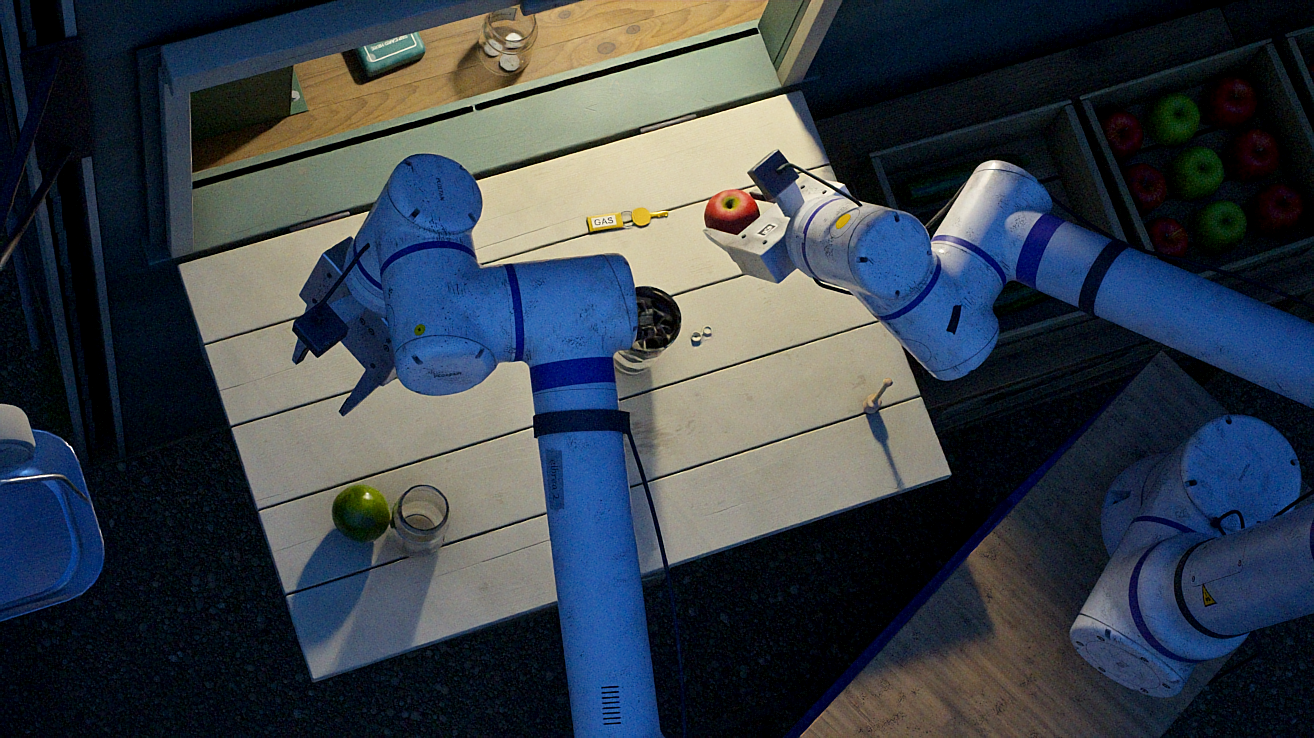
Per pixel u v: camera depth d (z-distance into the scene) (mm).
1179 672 3458
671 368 3628
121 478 4491
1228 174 4097
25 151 2902
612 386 2800
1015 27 4019
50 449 3378
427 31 3829
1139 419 3829
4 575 3363
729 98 3758
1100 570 3754
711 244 3688
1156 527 3512
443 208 2805
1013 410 4441
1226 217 4013
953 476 4709
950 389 3938
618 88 3737
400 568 3493
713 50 3775
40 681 4375
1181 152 4047
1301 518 3074
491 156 3680
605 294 2785
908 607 4488
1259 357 3055
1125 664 3503
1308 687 4692
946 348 3148
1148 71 4138
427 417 3558
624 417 2811
